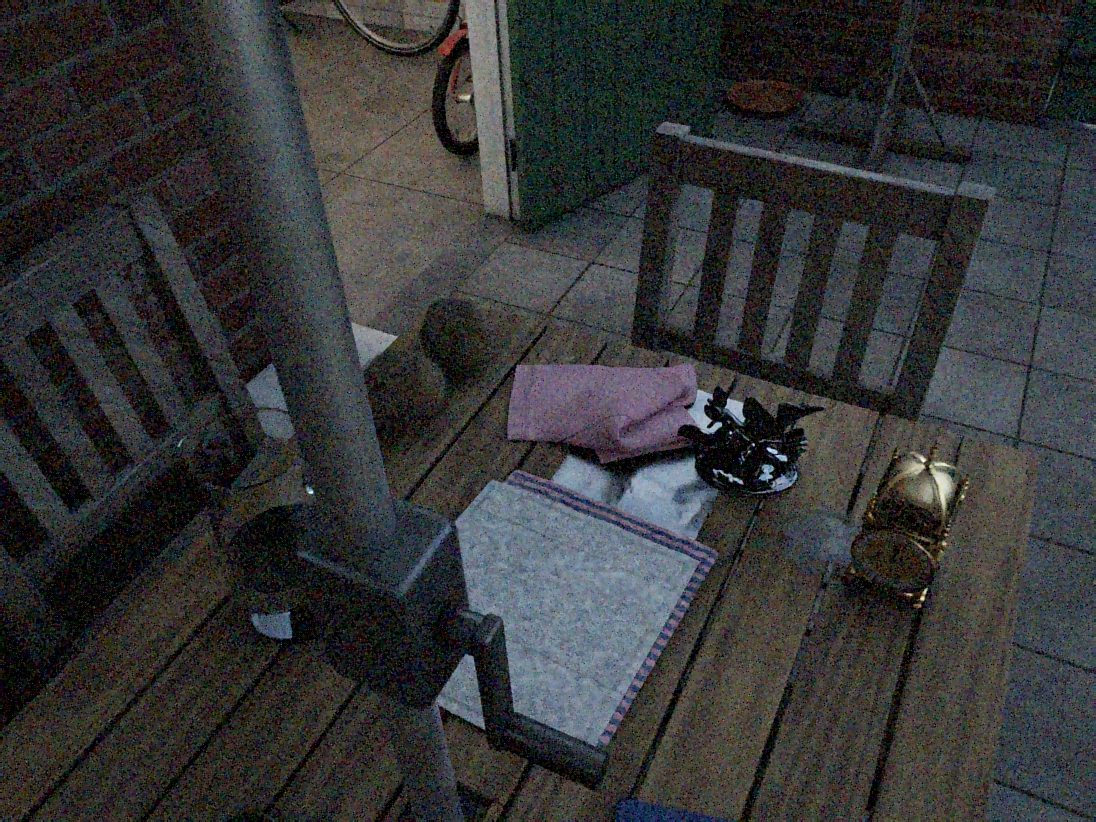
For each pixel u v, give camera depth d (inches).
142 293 63.12
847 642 33.38
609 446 40.15
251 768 30.46
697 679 32.44
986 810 28.69
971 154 123.40
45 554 47.04
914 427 41.75
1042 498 77.06
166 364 67.00
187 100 61.96
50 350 57.90
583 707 31.30
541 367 45.50
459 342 43.86
